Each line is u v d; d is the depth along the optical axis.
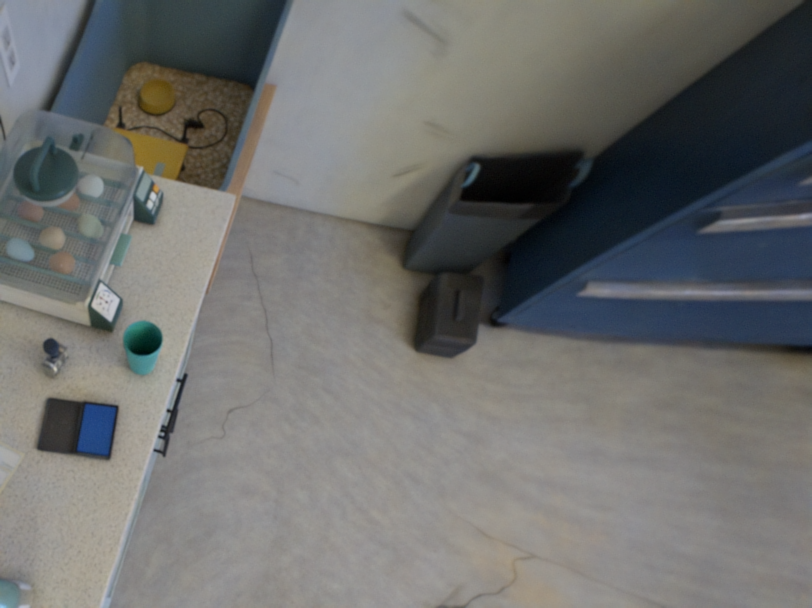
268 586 1.721
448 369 1.985
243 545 1.769
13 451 0.957
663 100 1.769
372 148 1.952
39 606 0.862
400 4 1.624
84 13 1.591
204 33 1.721
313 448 1.886
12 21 1.233
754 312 1.752
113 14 1.631
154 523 1.802
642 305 1.756
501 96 1.760
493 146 1.874
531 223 1.845
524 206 1.789
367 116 1.862
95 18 1.522
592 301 1.763
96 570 0.879
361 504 1.811
